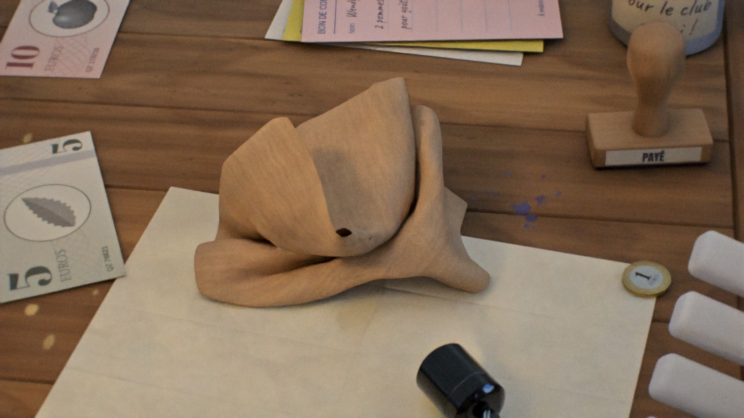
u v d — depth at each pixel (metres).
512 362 0.732
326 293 0.753
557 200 0.819
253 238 0.781
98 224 0.810
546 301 0.762
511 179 0.833
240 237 0.799
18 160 0.853
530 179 0.832
